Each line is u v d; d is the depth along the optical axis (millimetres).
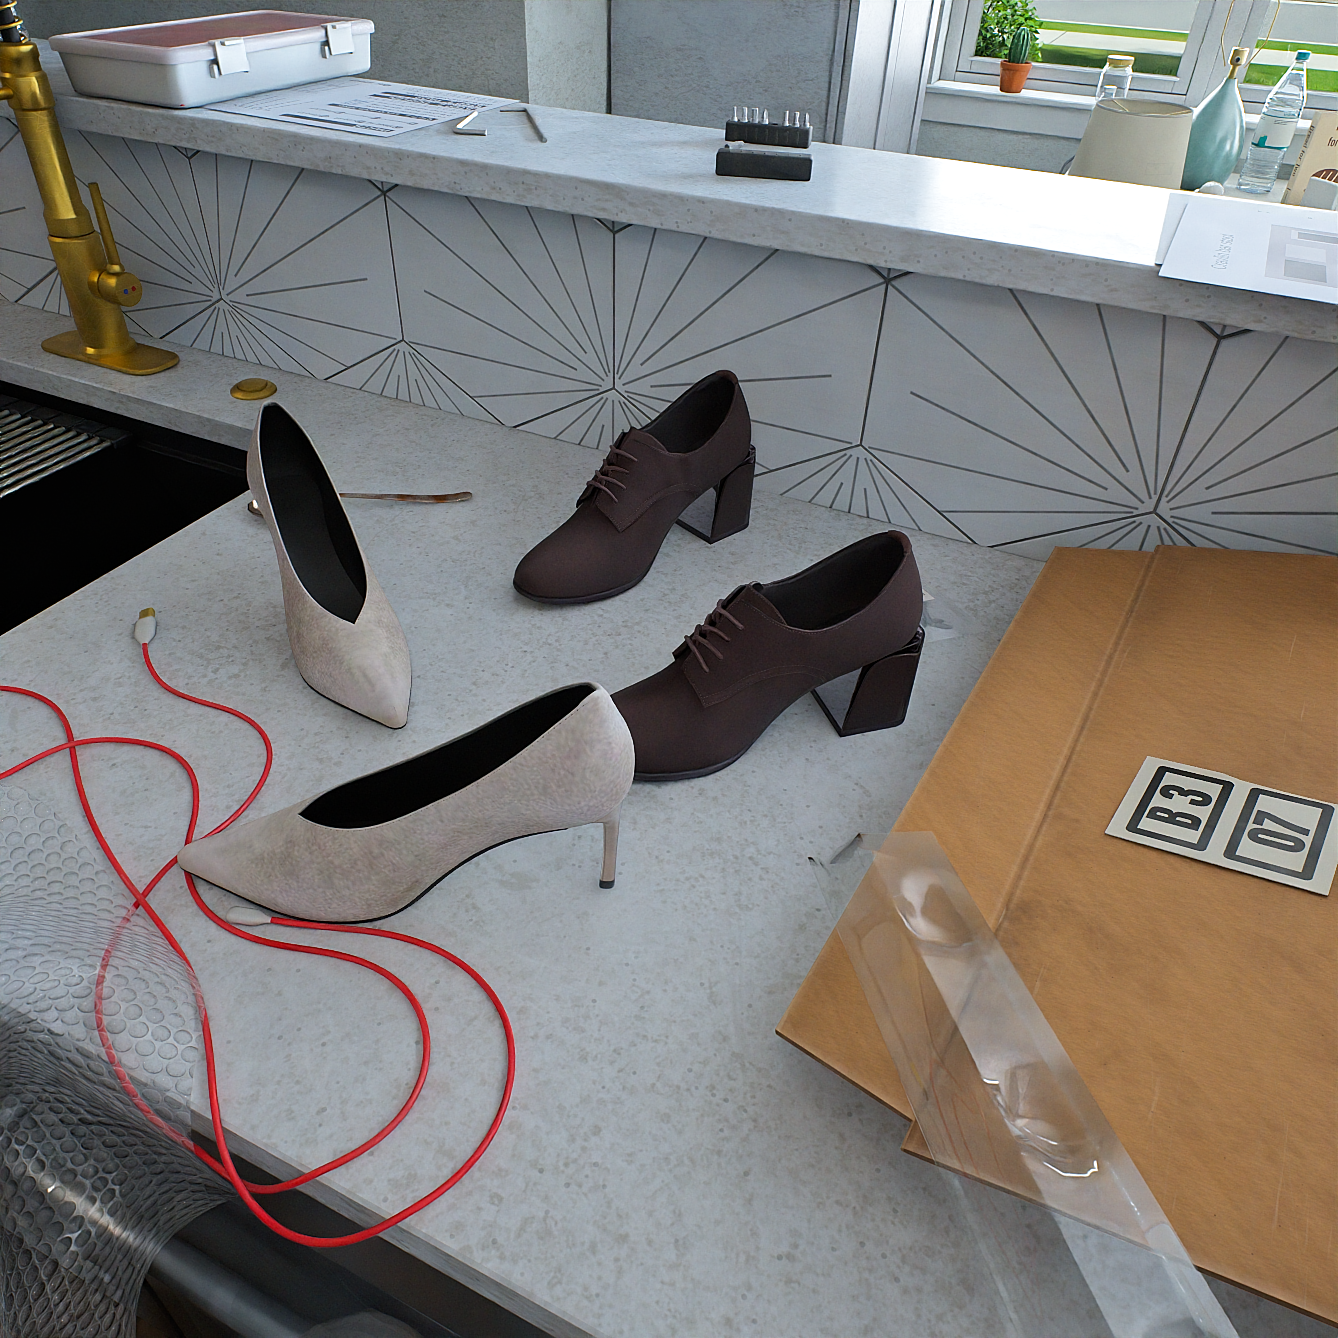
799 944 551
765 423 906
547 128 956
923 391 828
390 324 1026
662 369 920
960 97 3034
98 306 1092
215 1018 505
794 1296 416
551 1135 464
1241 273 664
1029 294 753
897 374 829
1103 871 512
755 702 632
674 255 855
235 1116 466
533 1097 478
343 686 671
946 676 739
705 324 878
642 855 597
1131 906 490
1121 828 533
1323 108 2780
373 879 529
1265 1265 348
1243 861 500
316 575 747
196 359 1143
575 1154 458
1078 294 706
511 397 1011
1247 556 745
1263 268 674
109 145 1055
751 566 845
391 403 1070
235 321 1116
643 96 2418
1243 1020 428
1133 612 709
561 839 604
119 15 2516
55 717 673
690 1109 476
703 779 648
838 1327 407
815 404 875
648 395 942
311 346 1088
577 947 545
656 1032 507
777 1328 406
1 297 1266
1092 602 726
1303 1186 368
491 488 934
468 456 982
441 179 871
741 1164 457
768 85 2287
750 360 878
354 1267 609
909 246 737
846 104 2239
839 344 836
